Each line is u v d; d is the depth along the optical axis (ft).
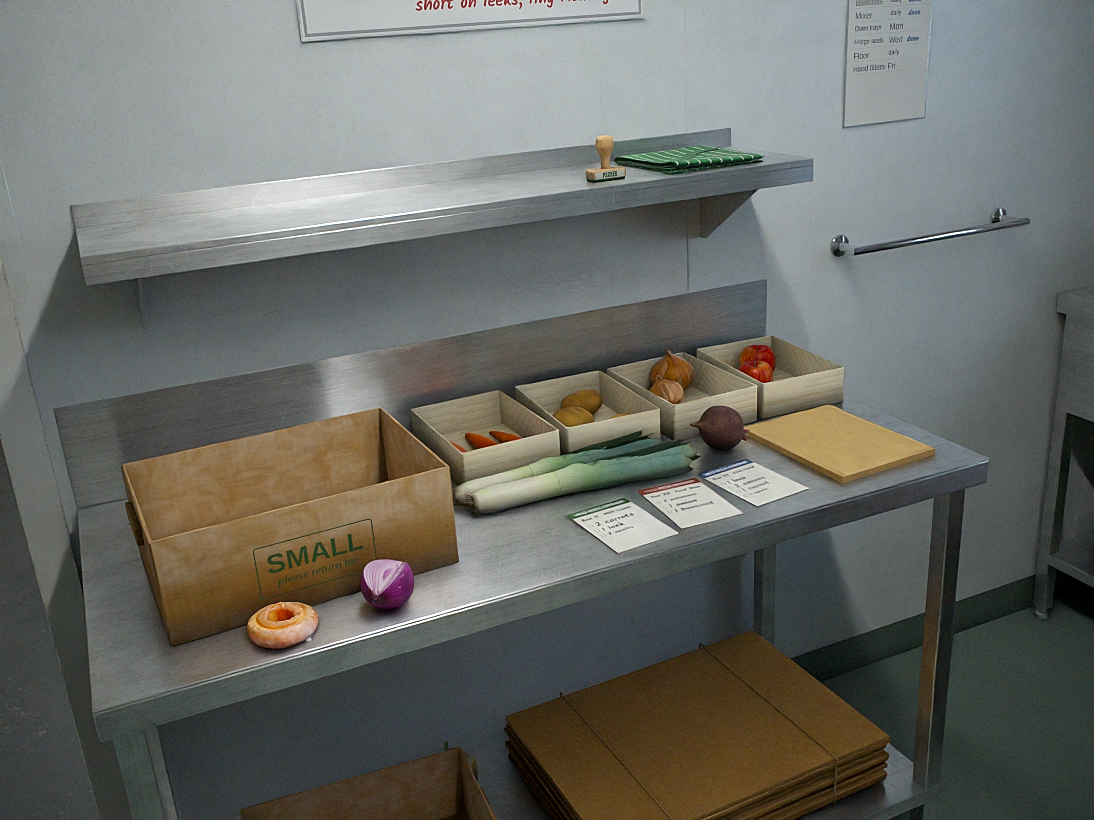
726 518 5.177
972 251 7.915
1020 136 7.771
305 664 4.320
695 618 7.864
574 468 5.498
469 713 7.271
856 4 6.833
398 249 6.075
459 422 6.419
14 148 5.128
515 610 4.672
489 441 5.977
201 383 5.826
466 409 6.414
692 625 7.874
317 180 5.754
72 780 8.053
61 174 5.246
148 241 4.848
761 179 5.932
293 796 6.057
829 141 7.085
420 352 6.308
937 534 5.915
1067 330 8.411
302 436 5.382
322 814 6.163
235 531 4.371
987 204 7.837
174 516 5.195
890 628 8.788
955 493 5.780
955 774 7.522
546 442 5.778
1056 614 9.343
